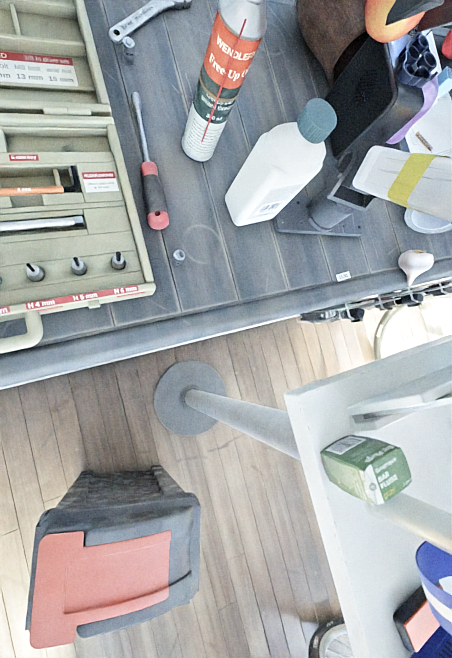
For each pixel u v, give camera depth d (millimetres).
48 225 372
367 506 247
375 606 240
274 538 1351
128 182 412
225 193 504
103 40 470
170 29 514
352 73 526
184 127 496
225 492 1307
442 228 613
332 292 549
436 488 279
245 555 1297
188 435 1277
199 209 483
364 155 414
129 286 391
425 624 236
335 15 525
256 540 1323
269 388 1450
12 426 1086
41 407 1124
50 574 657
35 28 430
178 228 467
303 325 1567
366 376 270
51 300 358
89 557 680
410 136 690
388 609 244
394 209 637
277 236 527
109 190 408
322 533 257
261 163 379
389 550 252
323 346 1590
